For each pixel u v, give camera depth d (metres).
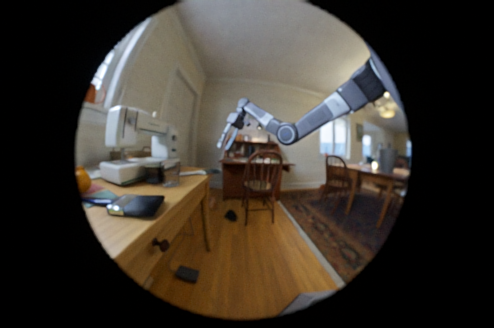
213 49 1.138
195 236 0.773
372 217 0.708
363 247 0.401
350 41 0.519
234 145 2.029
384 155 0.582
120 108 0.193
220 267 0.496
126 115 0.219
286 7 0.429
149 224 0.118
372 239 0.421
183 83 1.322
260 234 0.881
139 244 0.082
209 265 0.499
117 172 0.192
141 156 0.495
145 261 0.102
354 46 0.552
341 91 0.183
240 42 1.022
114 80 0.318
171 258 0.473
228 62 1.458
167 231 0.203
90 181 0.117
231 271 0.471
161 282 0.267
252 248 0.701
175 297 0.209
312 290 0.259
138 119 0.278
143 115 0.301
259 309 0.207
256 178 1.583
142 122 0.302
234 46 1.099
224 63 1.481
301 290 0.282
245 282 0.389
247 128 2.056
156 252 0.141
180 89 1.295
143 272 0.083
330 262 0.417
